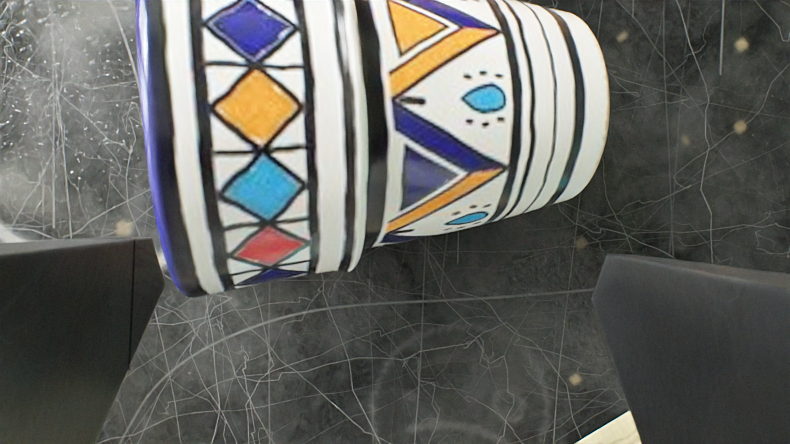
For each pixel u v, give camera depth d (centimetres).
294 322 20.2
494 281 20.1
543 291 20.2
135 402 20.4
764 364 6.0
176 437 20.6
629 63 19.3
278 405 20.5
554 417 20.8
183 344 20.2
